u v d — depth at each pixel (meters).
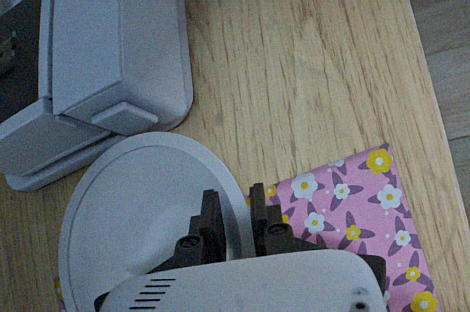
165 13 0.250
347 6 0.280
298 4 0.283
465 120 1.011
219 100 0.289
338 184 0.279
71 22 0.204
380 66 0.278
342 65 0.280
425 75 0.275
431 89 0.275
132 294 0.159
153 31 0.235
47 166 0.280
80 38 0.203
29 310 0.306
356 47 0.279
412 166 0.276
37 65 0.207
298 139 0.283
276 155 0.284
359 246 0.278
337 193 0.279
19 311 0.307
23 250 0.307
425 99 0.275
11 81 0.209
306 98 0.282
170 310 0.151
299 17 0.283
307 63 0.282
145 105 0.234
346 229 0.279
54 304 0.303
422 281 0.274
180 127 0.291
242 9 0.288
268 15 0.286
